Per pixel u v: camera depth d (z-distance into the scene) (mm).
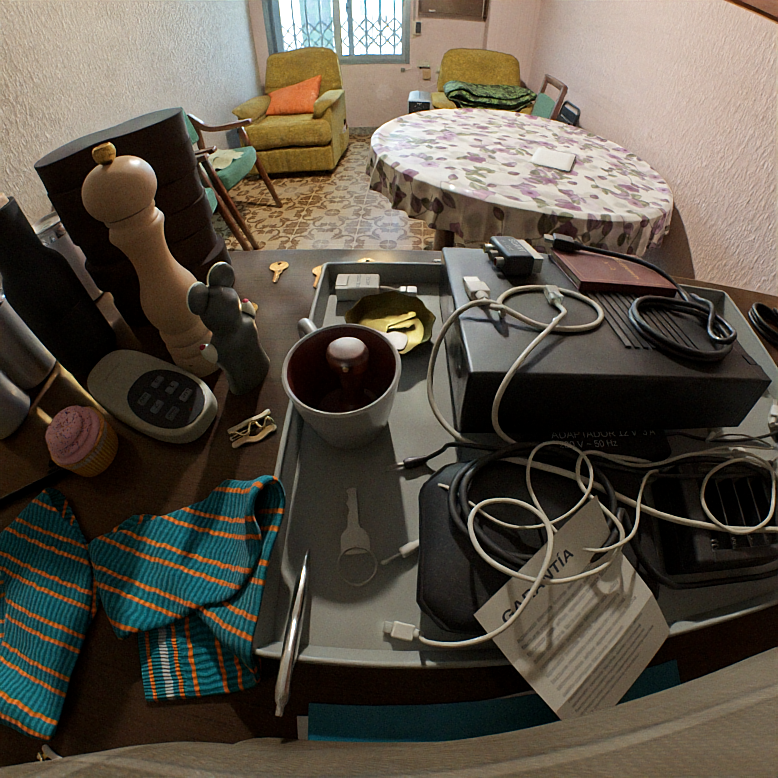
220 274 261
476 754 74
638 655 164
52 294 268
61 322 287
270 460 291
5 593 190
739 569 210
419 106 2182
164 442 298
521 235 935
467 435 291
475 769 65
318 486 265
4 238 215
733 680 83
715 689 81
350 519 248
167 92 1740
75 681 171
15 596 190
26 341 302
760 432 284
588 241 935
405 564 231
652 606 173
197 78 1999
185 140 286
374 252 466
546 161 1132
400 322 355
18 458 277
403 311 370
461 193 929
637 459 239
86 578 212
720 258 953
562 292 286
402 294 366
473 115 1503
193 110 2057
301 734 170
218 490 265
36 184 1051
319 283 372
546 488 211
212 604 204
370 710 181
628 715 82
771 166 688
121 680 178
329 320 369
